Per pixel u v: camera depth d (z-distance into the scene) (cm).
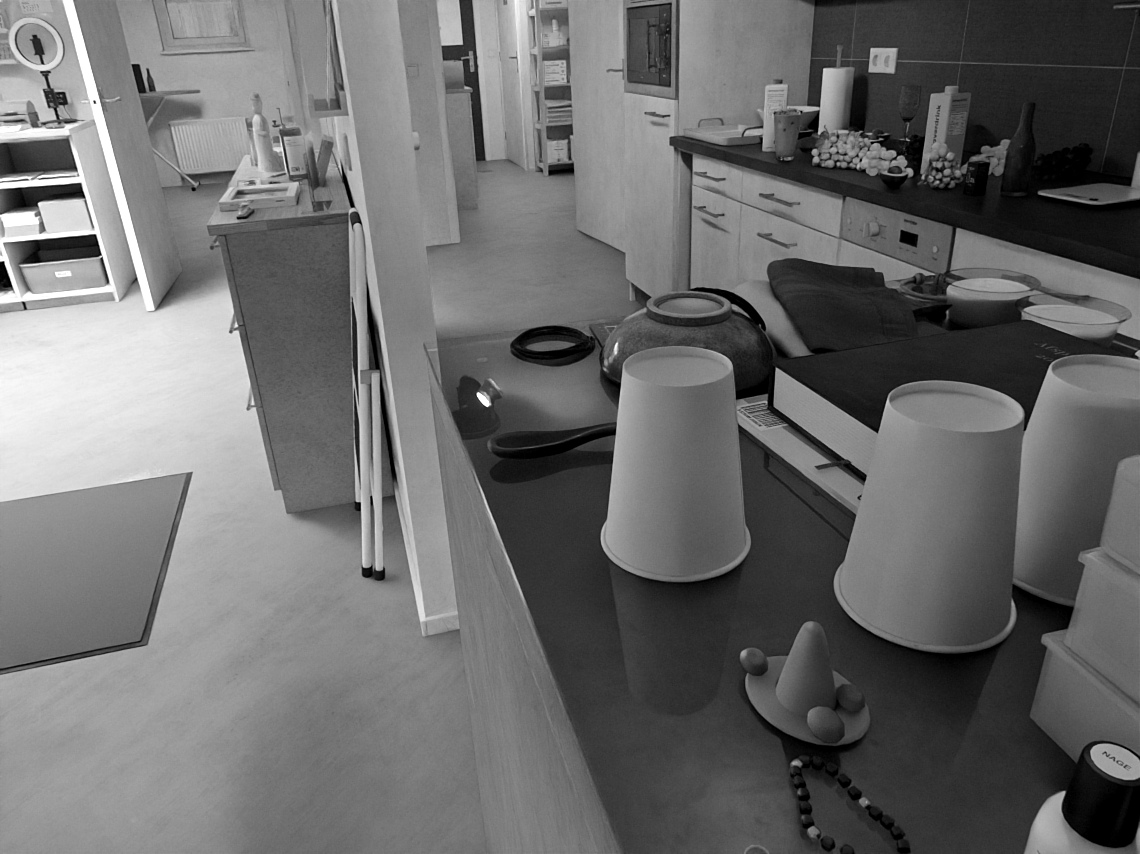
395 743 164.6
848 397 56.5
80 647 194.2
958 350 63.6
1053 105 231.0
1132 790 25.3
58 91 460.8
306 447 240.0
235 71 818.0
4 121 437.5
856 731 35.6
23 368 370.7
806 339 75.4
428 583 189.3
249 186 246.7
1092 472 40.8
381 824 147.7
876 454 40.9
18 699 180.2
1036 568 43.8
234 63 815.1
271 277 218.5
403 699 175.4
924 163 229.8
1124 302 152.6
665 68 333.8
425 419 173.0
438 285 465.9
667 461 44.2
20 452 292.3
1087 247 156.0
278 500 254.0
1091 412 40.2
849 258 233.0
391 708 173.2
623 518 47.0
